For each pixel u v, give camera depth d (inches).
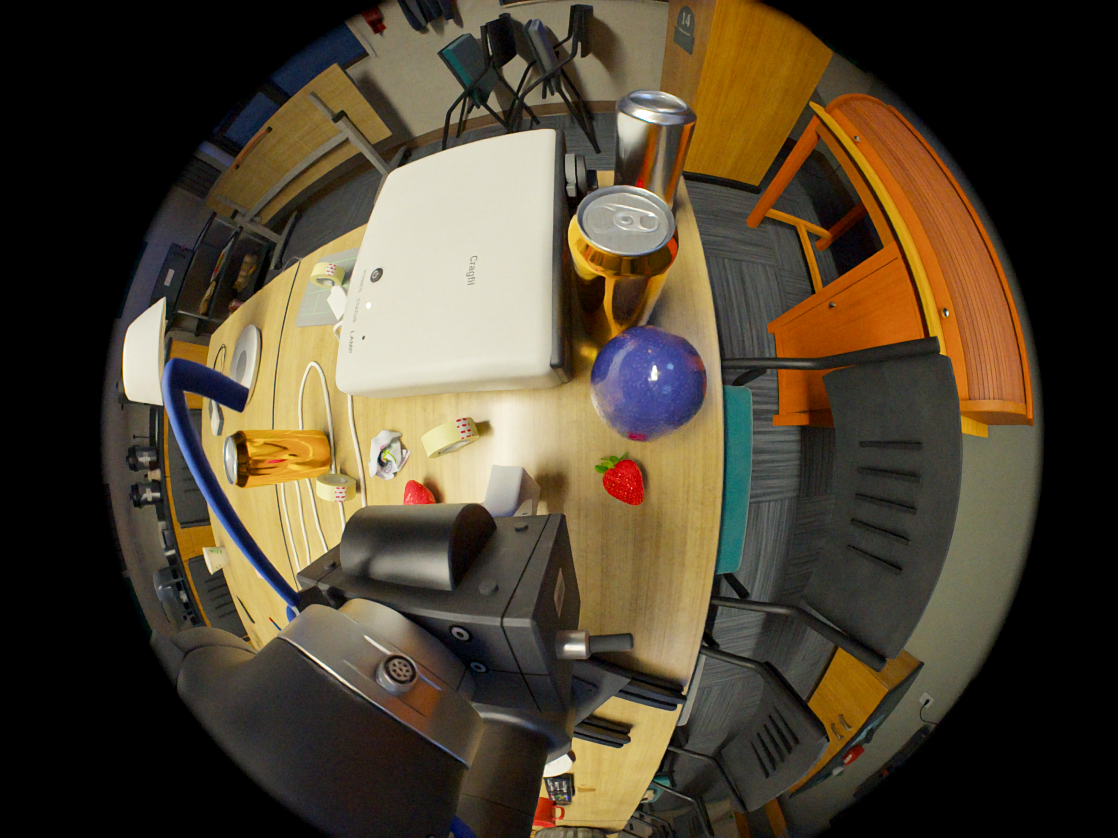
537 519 5.21
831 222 35.32
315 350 12.60
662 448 11.07
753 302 38.01
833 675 29.44
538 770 5.19
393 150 41.21
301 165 23.03
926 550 6.22
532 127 40.77
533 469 11.50
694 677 21.29
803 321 28.50
